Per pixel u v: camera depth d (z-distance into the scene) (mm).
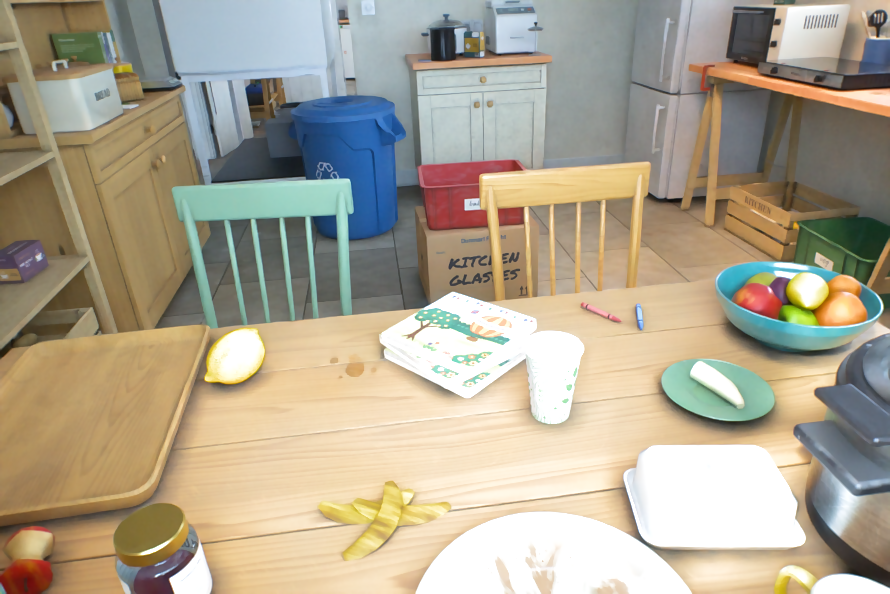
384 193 3536
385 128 3314
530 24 3709
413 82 3890
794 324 889
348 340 1059
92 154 2104
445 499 720
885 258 2306
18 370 979
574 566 620
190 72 3659
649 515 649
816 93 2509
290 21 3601
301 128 3324
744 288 964
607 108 4480
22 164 1775
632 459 769
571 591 598
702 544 630
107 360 1019
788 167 3505
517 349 962
